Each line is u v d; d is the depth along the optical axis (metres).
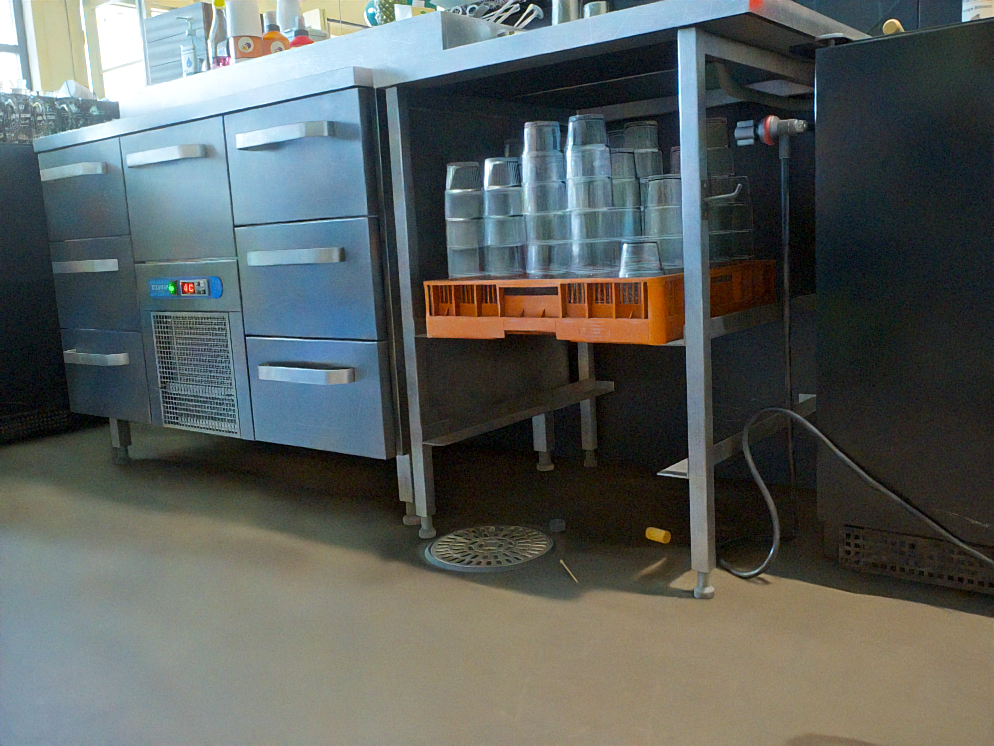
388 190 1.769
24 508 2.226
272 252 1.844
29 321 3.003
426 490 1.817
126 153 2.202
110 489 2.361
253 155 1.910
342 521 1.978
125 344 2.337
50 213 2.474
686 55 1.340
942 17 1.715
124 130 2.178
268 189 1.896
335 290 1.816
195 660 1.346
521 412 2.039
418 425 1.796
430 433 1.814
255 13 2.348
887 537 1.449
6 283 2.941
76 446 2.924
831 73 1.376
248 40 2.341
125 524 2.046
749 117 1.971
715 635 1.331
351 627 1.430
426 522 1.834
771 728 1.080
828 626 1.340
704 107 1.359
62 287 2.495
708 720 1.105
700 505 1.438
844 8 1.819
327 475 2.378
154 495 2.278
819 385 1.459
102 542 1.927
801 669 1.217
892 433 1.400
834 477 1.466
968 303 1.308
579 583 1.558
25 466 2.680
